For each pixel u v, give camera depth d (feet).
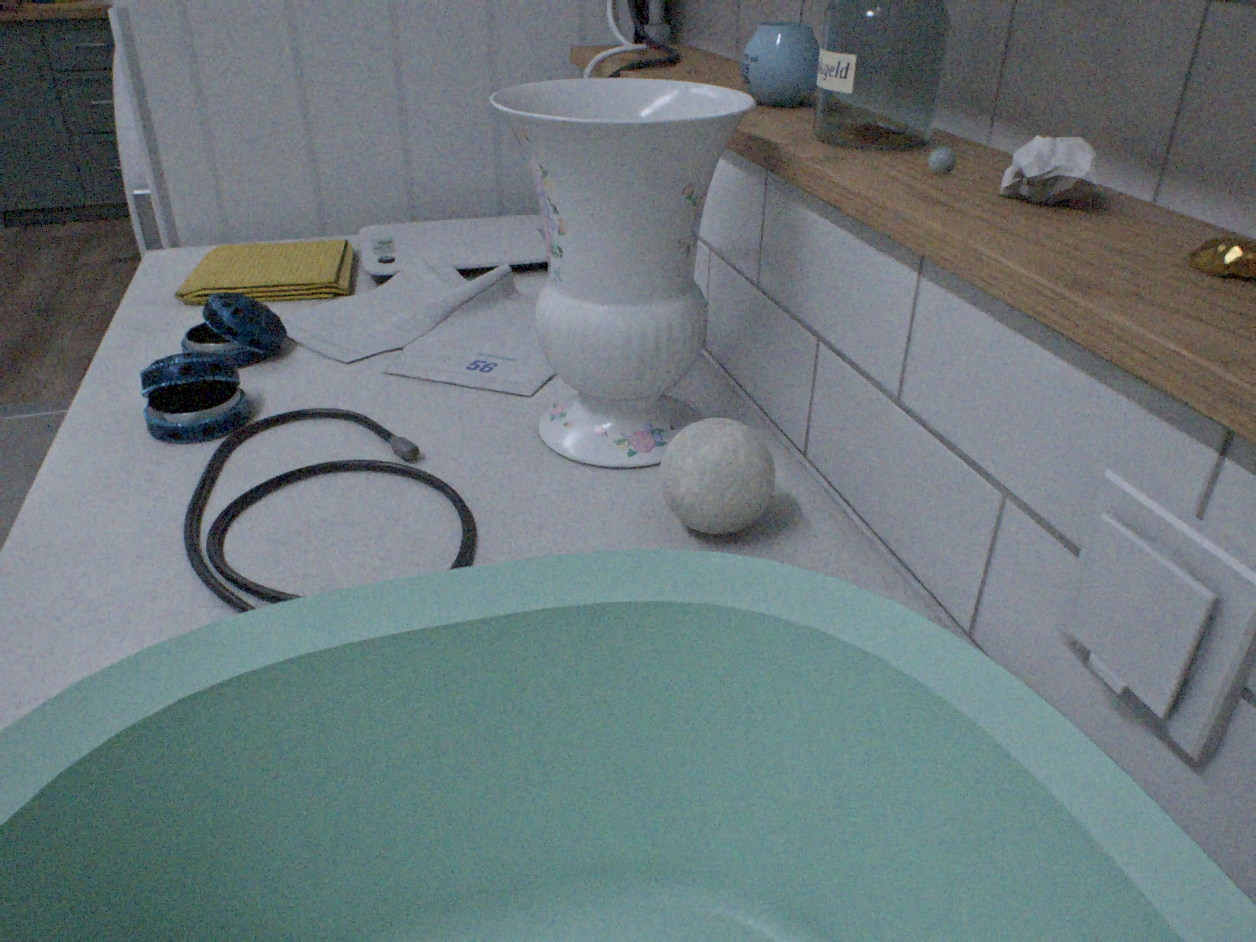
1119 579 1.177
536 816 1.123
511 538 1.875
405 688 1.012
